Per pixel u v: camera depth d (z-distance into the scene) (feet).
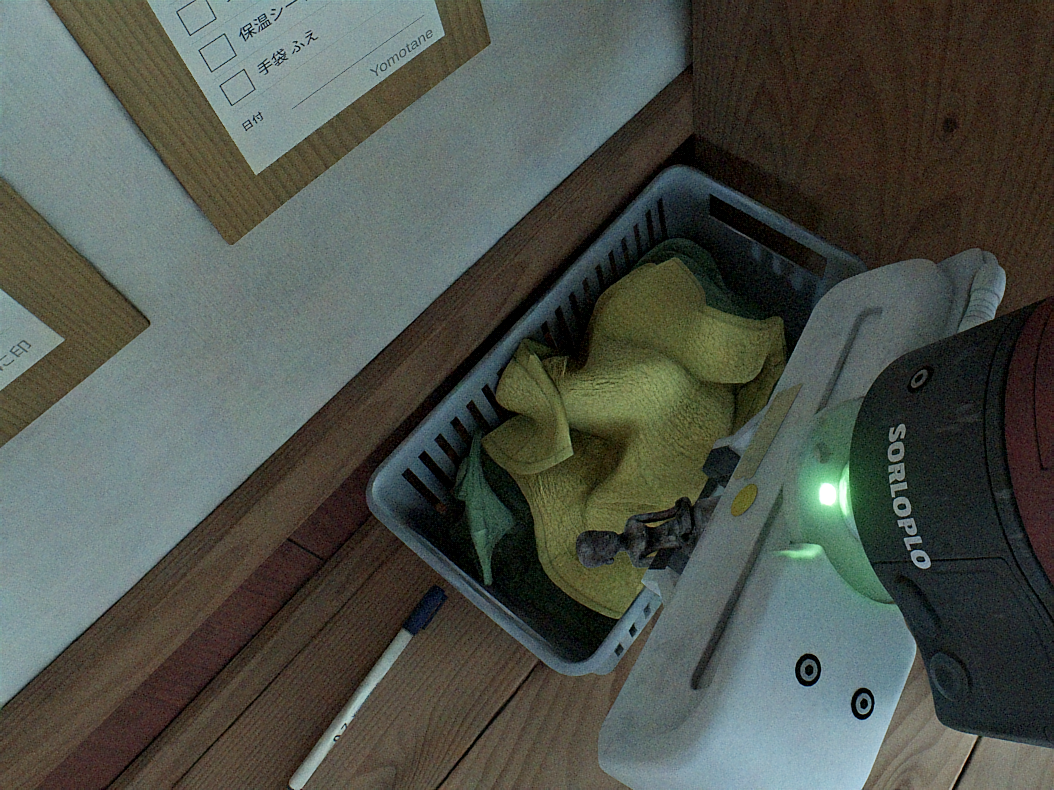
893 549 0.588
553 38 1.479
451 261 1.519
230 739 1.404
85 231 0.848
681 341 1.669
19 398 0.831
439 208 1.417
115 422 0.987
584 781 1.407
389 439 1.553
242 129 0.961
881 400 0.657
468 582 1.298
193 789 1.342
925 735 1.480
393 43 1.121
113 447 1.000
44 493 0.929
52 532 0.962
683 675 0.686
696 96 1.938
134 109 0.825
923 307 0.893
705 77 1.868
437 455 1.553
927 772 1.433
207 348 1.083
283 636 1.456
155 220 0.927
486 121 1.422
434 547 1.447
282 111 1.004
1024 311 0.609
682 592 0.800
